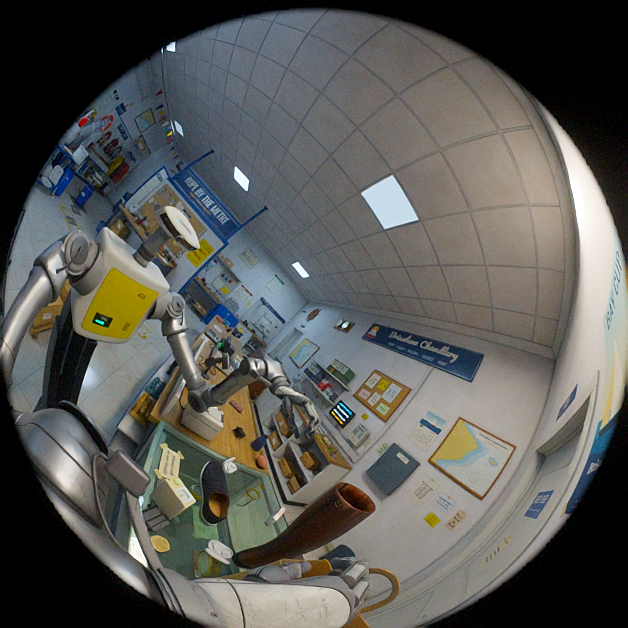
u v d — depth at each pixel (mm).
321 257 4008
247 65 588
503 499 498
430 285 2224
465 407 1564
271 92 1027
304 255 4568
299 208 3028
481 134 465
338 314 5132
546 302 854
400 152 1114
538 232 619
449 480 1136
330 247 3415
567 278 515
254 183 3225
